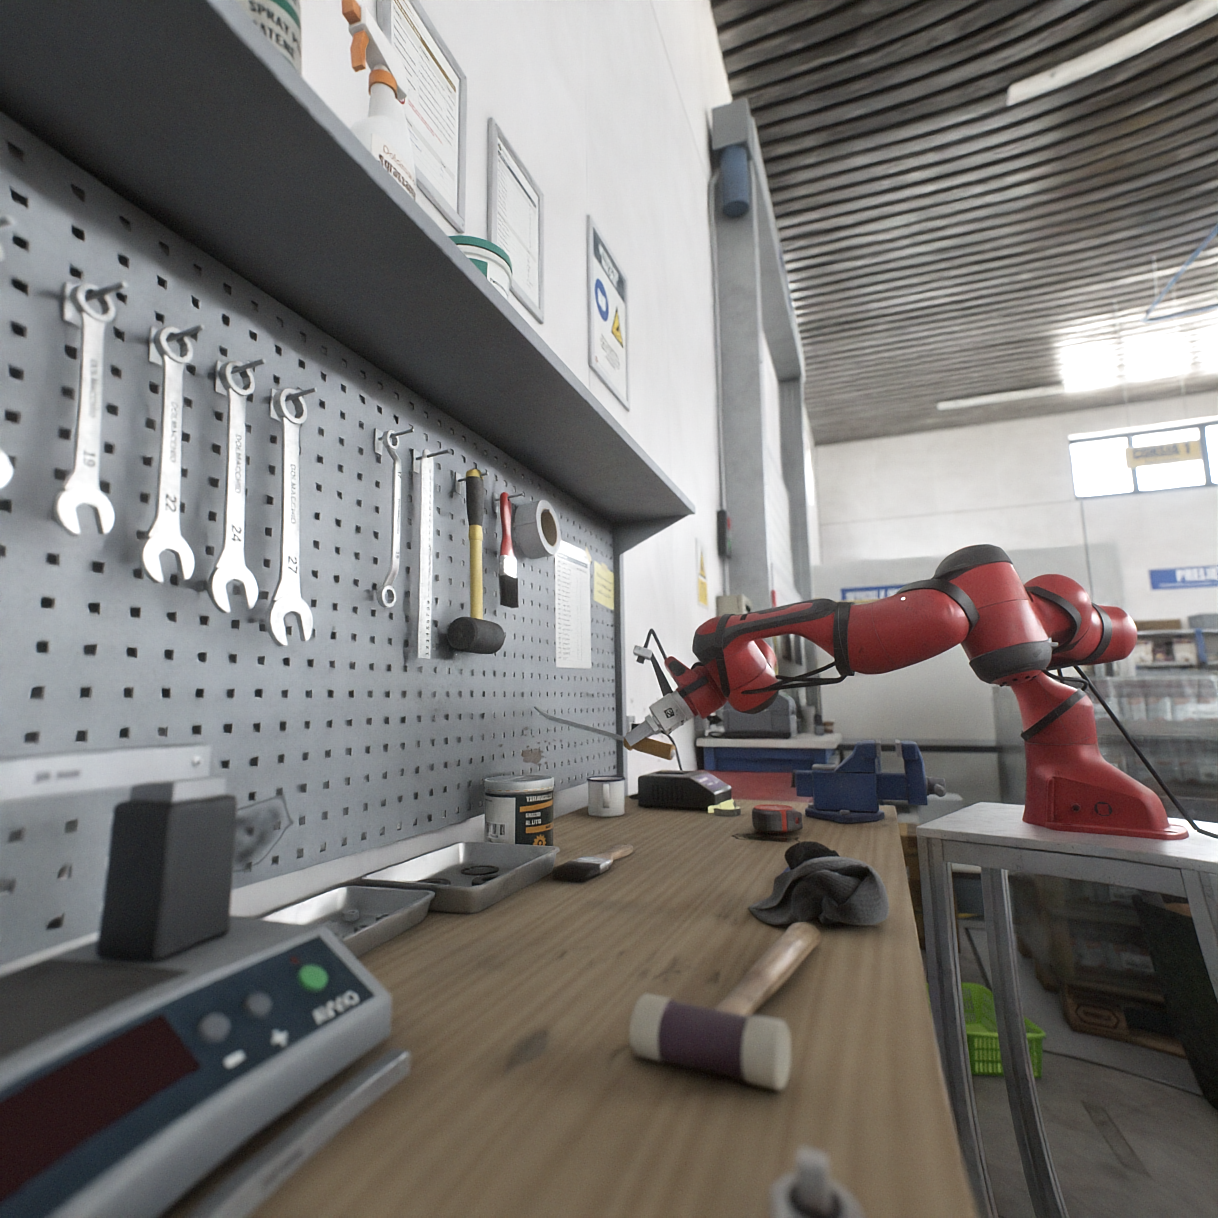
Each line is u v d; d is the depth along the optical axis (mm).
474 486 1207
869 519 11535
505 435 1336
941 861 1219
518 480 1461
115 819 526
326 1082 489
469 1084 482
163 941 499
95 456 626
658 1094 466
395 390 1093
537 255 1700
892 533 11384
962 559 1078
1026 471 10845
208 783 547
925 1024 561
